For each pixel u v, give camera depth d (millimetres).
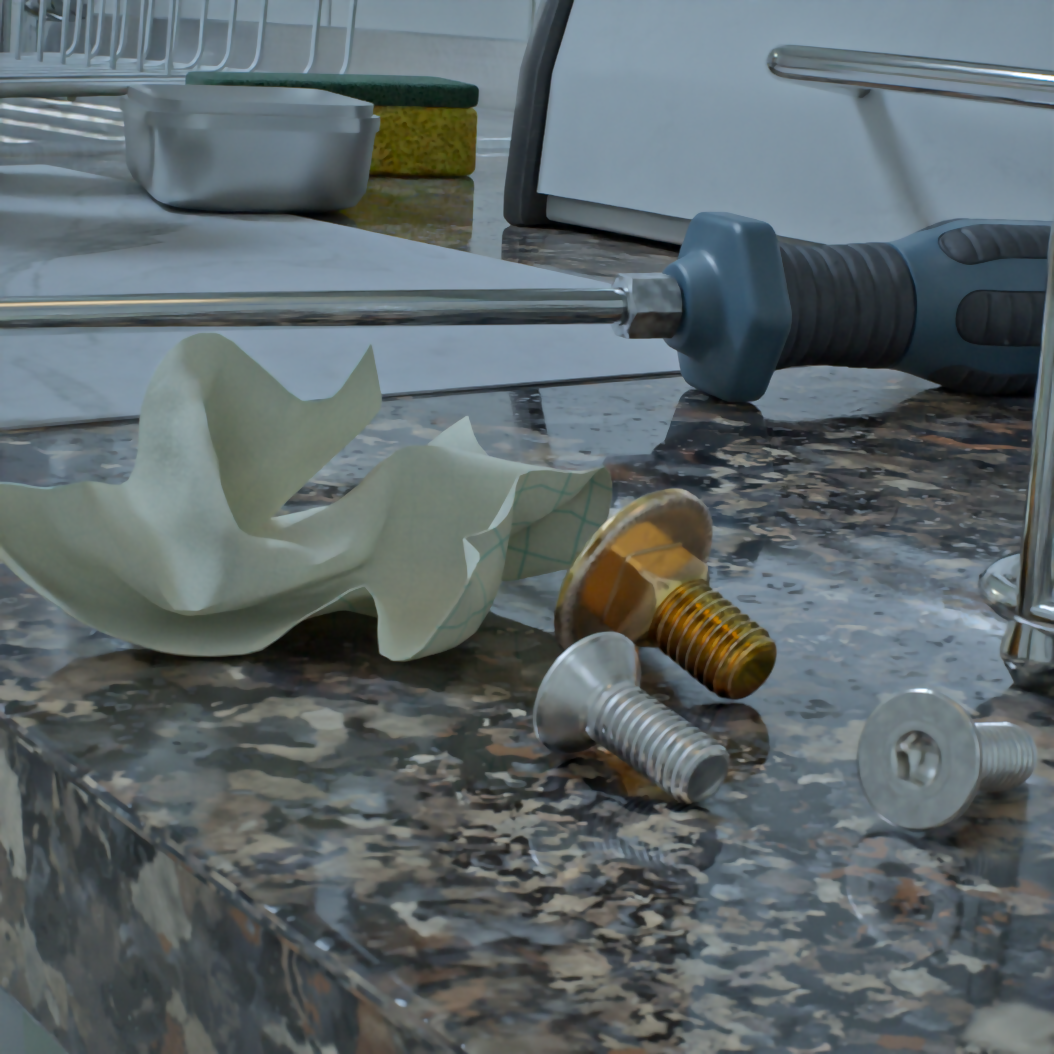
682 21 555
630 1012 144
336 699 204
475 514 230
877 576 256
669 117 554
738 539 271
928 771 179
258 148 590
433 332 412
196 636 218
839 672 219
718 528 276
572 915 159
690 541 217
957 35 481
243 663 213
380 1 1222
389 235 569
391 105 736
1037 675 214
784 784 187
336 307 334
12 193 636
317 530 221
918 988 149
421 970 148
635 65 566
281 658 215
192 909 166
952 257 367
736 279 350
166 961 171
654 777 182
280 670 211
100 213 589
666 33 559
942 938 157
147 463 222
